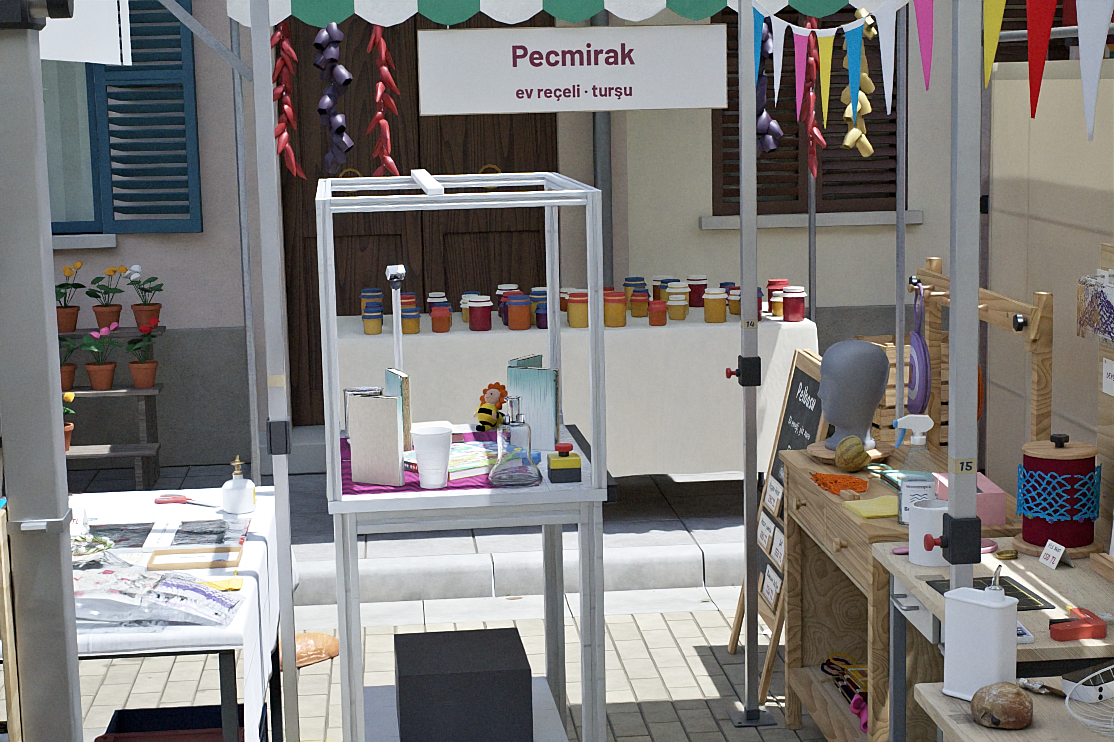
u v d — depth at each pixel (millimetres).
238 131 6633
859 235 8661
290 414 8549
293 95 8439
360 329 7228
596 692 4199
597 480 4106
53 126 8458
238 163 6650
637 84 6754
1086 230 4442
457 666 4487
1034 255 4811
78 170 8514
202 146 8339
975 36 3141
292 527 7298
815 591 5227
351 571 4083
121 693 5718
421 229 8598
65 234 8373
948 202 8675
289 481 8147
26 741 1456
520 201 4001
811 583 5223
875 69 8550
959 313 3208
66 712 1456
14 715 1434
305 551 6919
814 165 6804
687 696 5572
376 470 4194
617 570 6733
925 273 5040
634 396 7086
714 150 8540
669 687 5659
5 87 1383
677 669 5826
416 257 8595
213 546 4348
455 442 4637
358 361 6974
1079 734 3014
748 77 5069
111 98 8272
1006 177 5002
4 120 1386
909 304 8713
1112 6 2488
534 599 6654
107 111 8269
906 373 8044
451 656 4566
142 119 8256
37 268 1404
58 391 1442
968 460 3248
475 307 7075
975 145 3168
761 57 6753
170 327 8443
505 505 4091
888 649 4284
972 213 3185
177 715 5051
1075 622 3440
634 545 6895
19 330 1409
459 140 8554
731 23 8484
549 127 8562
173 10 4233
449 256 8628
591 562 4153
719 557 6763
